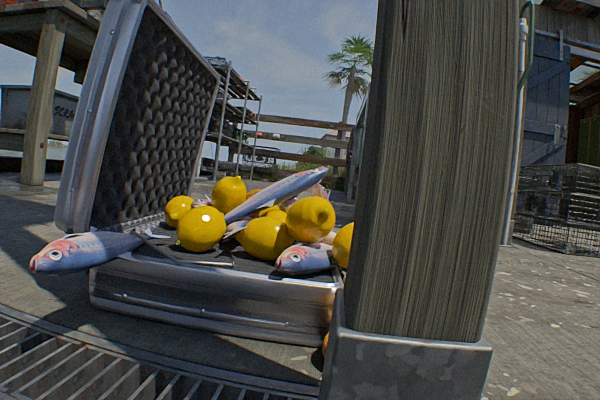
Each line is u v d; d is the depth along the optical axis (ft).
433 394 0.692
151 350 1.213
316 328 1.401
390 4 0.710
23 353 1.062
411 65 0.700
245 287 1.402
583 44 11.967
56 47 5.150
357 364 0.707
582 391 1.105
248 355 1.288
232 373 1.152
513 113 0.691
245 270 1.499
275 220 1.704
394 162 0.709
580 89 18.233
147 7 1.464
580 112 20.460
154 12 1.527
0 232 2.277
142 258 1.421
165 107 2.012
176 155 2.446
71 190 1.407
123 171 1.713
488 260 0.693
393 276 0.715
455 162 0.696
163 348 1.233
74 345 1.141
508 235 5.259
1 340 1.035
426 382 0.693
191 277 1.407
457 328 0.703
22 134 5.207
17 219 2.770
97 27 5.900
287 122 22.923
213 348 1.301
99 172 1.438
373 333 0.722
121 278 1.418
